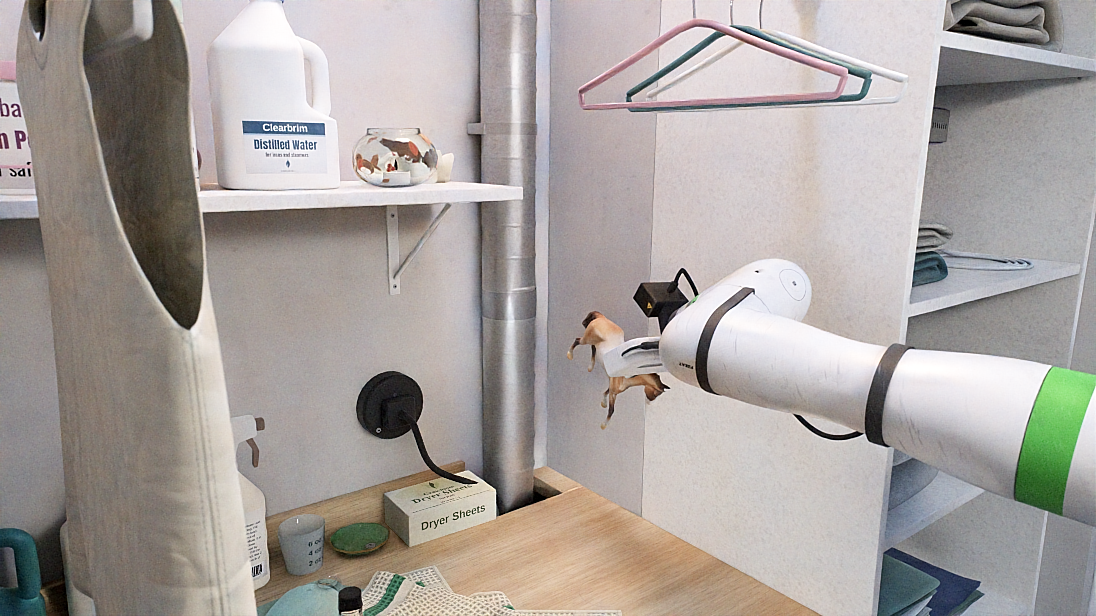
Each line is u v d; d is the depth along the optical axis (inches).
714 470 49.82
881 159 38.51
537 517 55.61
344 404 51.96
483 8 51.34
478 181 55.66
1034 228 55.80
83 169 17.06
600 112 54.14
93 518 23.91
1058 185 54.34
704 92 46.69
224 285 45.72
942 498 47.36
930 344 62.65
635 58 38.56
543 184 59.47
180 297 20.62
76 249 19.19
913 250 38.24
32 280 39.81
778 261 37.43
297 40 37.98
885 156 38.34
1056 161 54.26
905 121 37.37
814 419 43.41
